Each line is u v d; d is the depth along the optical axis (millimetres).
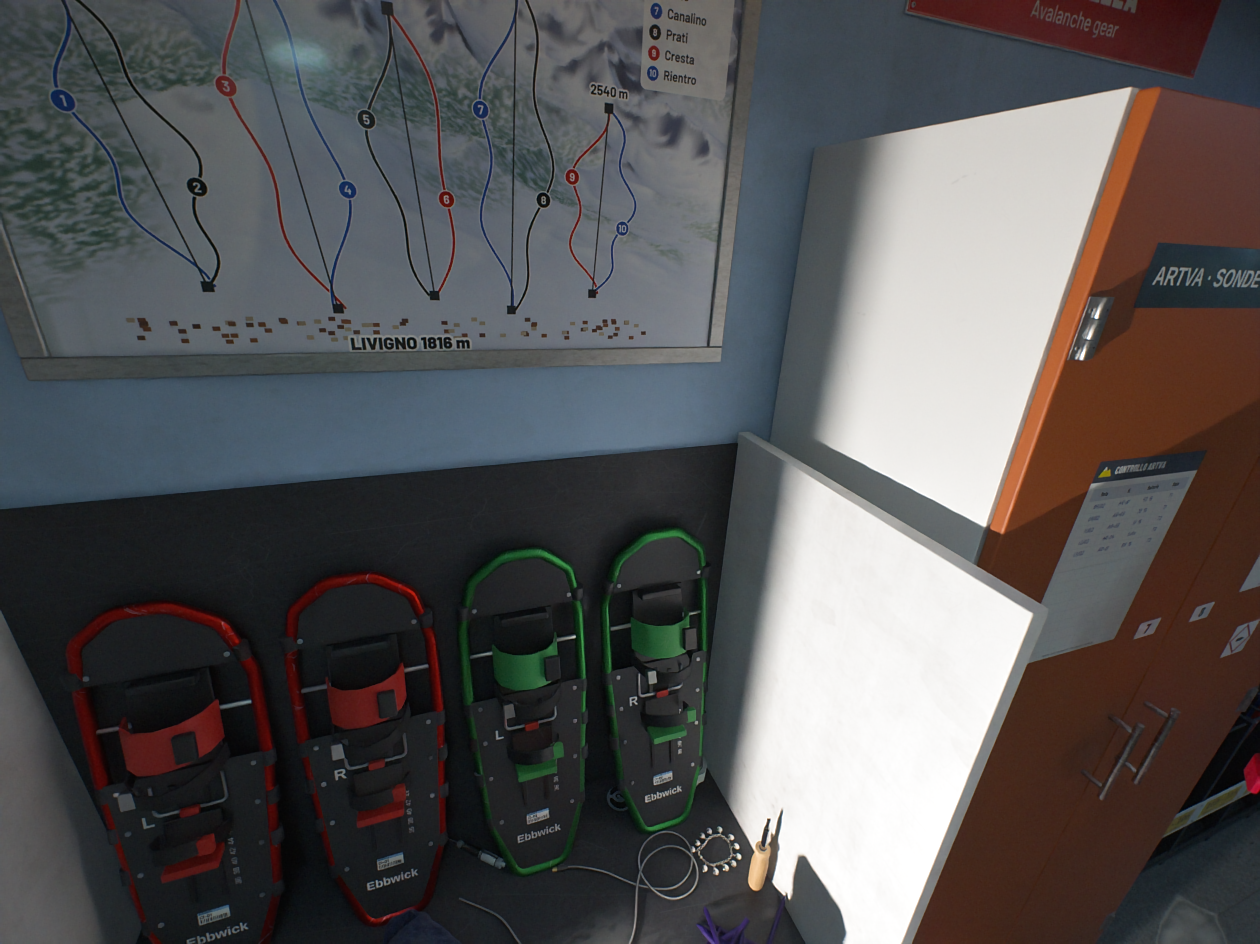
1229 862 1830
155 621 735
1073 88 967
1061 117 526
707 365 926
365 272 700
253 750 896
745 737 1076
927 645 646
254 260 656
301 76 608
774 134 818
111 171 585
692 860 1055
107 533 708
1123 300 542
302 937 920
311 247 670
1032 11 879
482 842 1075
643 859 1059
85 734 758
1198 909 1693
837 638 794
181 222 620
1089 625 774
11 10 520
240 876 854
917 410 711
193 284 645
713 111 770
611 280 810
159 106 579
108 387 659
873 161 739
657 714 1061
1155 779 1131
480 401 818
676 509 1005
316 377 731
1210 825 1878
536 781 1004
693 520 1028
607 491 940
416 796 932
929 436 698
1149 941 1607
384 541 839
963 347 643
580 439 897
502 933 937
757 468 946
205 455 721
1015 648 546
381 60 627
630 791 1077
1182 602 856
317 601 803
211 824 820
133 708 770
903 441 737
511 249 748
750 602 1010
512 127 695
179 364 664
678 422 948
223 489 738
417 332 747
